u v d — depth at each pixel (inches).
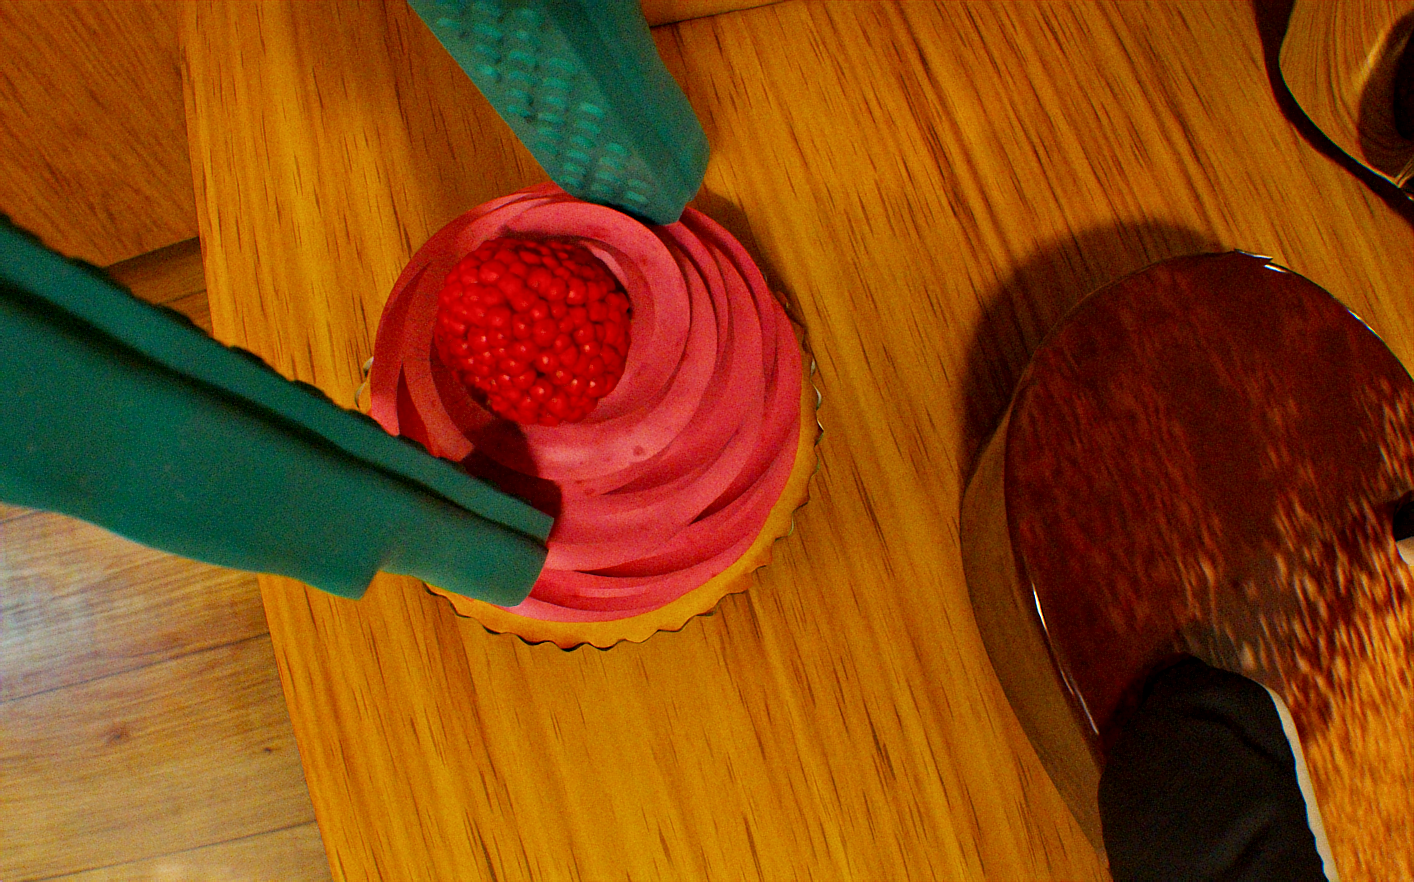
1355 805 5.70
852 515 7.38
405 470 3.73
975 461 7.13
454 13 3.82
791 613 7.19
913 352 7.70
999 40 8.43
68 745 38.35
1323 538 5.95
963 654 7.16
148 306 2.46
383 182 7.89
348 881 6.61
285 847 37.90
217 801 38.19
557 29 3.74
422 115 8.04
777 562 7.28
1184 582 5.84
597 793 6.84
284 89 8.08
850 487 7.43
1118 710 5.67
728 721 6.99
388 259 7.73
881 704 7.06
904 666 7.13
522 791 6.82
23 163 32.11
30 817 37.49
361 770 6.81
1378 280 8.05
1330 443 6.08
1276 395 6.14
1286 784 4.59
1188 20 8.61
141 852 37.47
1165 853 4.70
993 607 6.58
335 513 3.38
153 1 27.84
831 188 8.01
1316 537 5.95
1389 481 6.06
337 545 3.45
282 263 7.69
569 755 6.90
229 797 38.26
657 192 4.97
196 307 43.23
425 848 6.70
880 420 7.56
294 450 3.09
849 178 8.03
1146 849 4.80
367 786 6.78
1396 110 7.08
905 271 7.86
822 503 7.39
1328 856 4.34
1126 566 5.85
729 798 6.87
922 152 8.12
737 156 8.04
